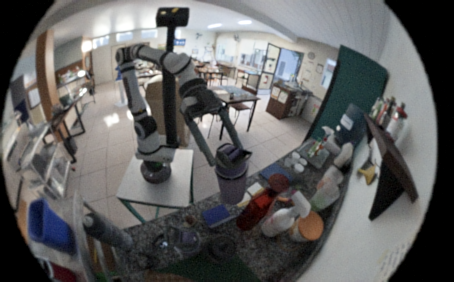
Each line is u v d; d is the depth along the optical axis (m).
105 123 2.304
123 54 0.306
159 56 0.273
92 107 2.848
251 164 2.004
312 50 3.170
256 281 0.277
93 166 1.431
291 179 0.672
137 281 0.211
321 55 2.986
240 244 0.400
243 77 5.420
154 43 5.417
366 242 0.114
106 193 1.203
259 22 2.483
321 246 0.323
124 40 4.327
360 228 0.187
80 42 2.143
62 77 1.173
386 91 0.451
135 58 0.311
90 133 1.965
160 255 0.322
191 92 0.259
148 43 5.228
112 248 0.385
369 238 0.114
